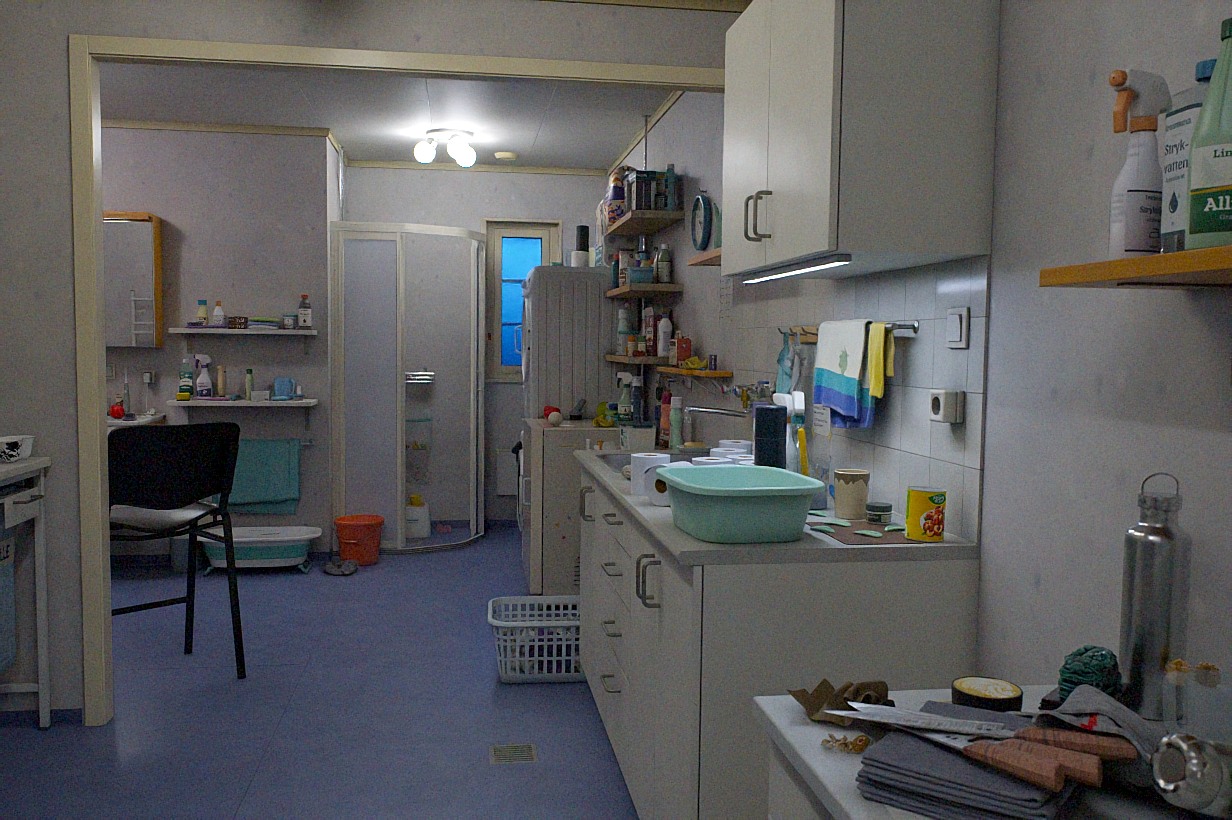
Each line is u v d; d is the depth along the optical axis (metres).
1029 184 1.832
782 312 3.207
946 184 1.940
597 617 3.251
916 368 2.266
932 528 2.019
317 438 5.861
